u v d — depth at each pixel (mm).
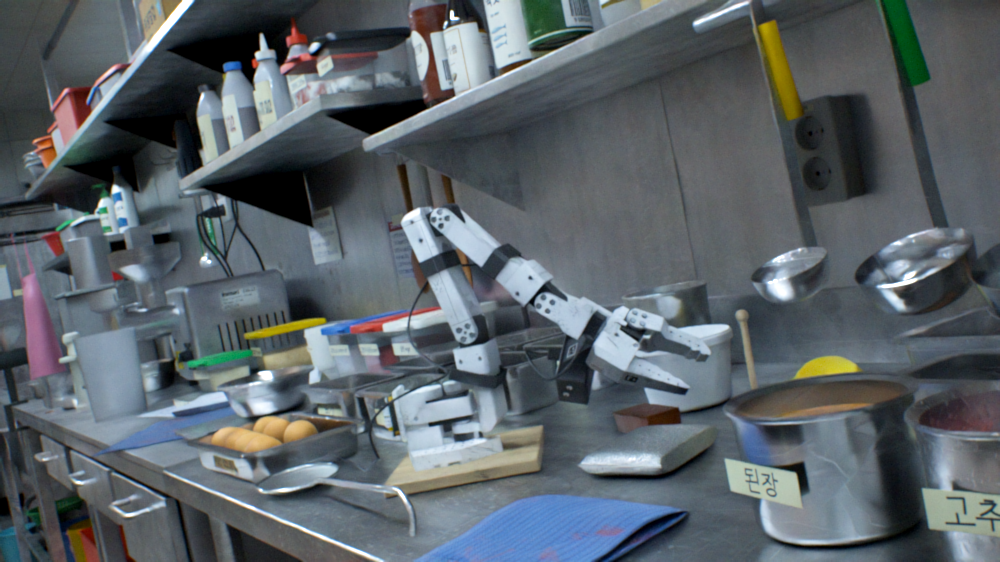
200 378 2340
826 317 1179
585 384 1000
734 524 683
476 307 1025
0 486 6050
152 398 2484
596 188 1523
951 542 524
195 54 2408
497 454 989
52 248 4407
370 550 794
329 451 1180
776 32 795
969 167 1010
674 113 1351
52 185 4272
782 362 1251
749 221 1274
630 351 948
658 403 1085
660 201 1408
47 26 5097
